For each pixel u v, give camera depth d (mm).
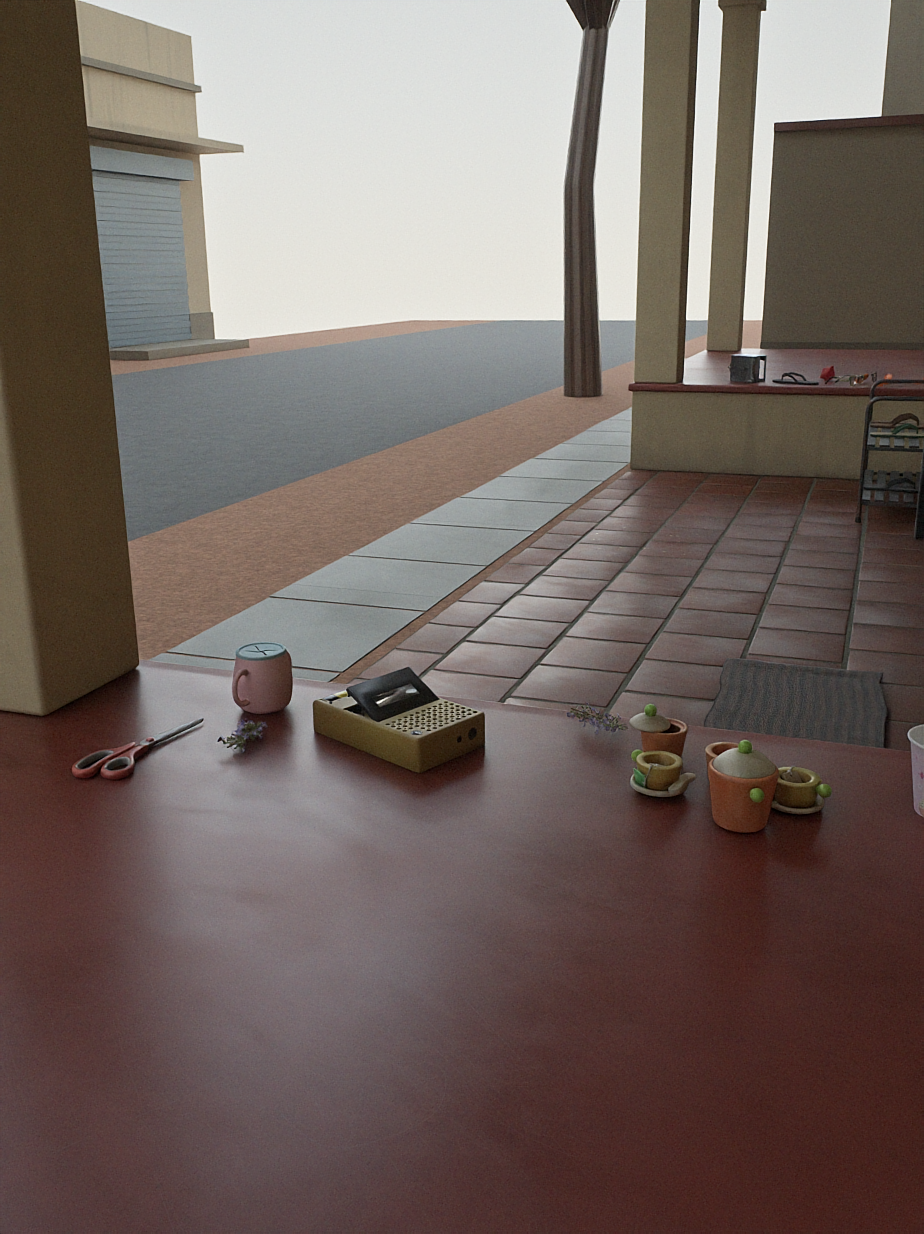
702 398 6008
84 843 1241
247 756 1458
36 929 1079
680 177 5769
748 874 1156
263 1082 870
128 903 1121
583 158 9275
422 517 5111
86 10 14495
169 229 16487
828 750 1449
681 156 5741
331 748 1479
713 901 1108
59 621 1604
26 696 1593
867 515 5018
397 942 1049
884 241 9405
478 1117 830
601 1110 835
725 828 1243
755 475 6010
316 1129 821
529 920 1081
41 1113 841
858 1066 877
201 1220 744
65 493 1592
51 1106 848
